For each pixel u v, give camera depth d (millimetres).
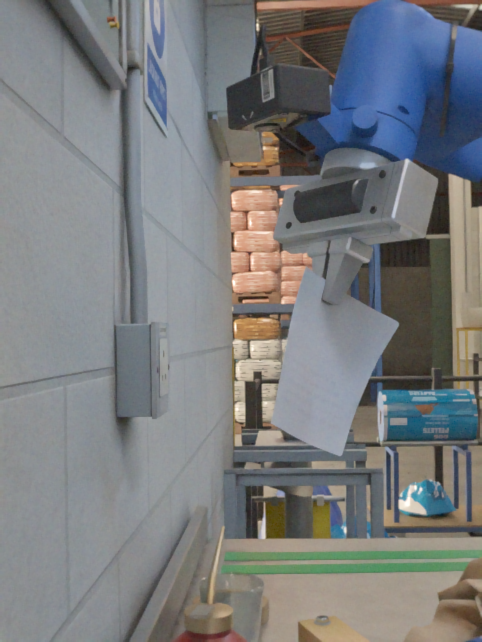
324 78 563
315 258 617
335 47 15856
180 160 1456
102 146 819
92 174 774
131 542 936
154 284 1140
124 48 845
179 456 1376
